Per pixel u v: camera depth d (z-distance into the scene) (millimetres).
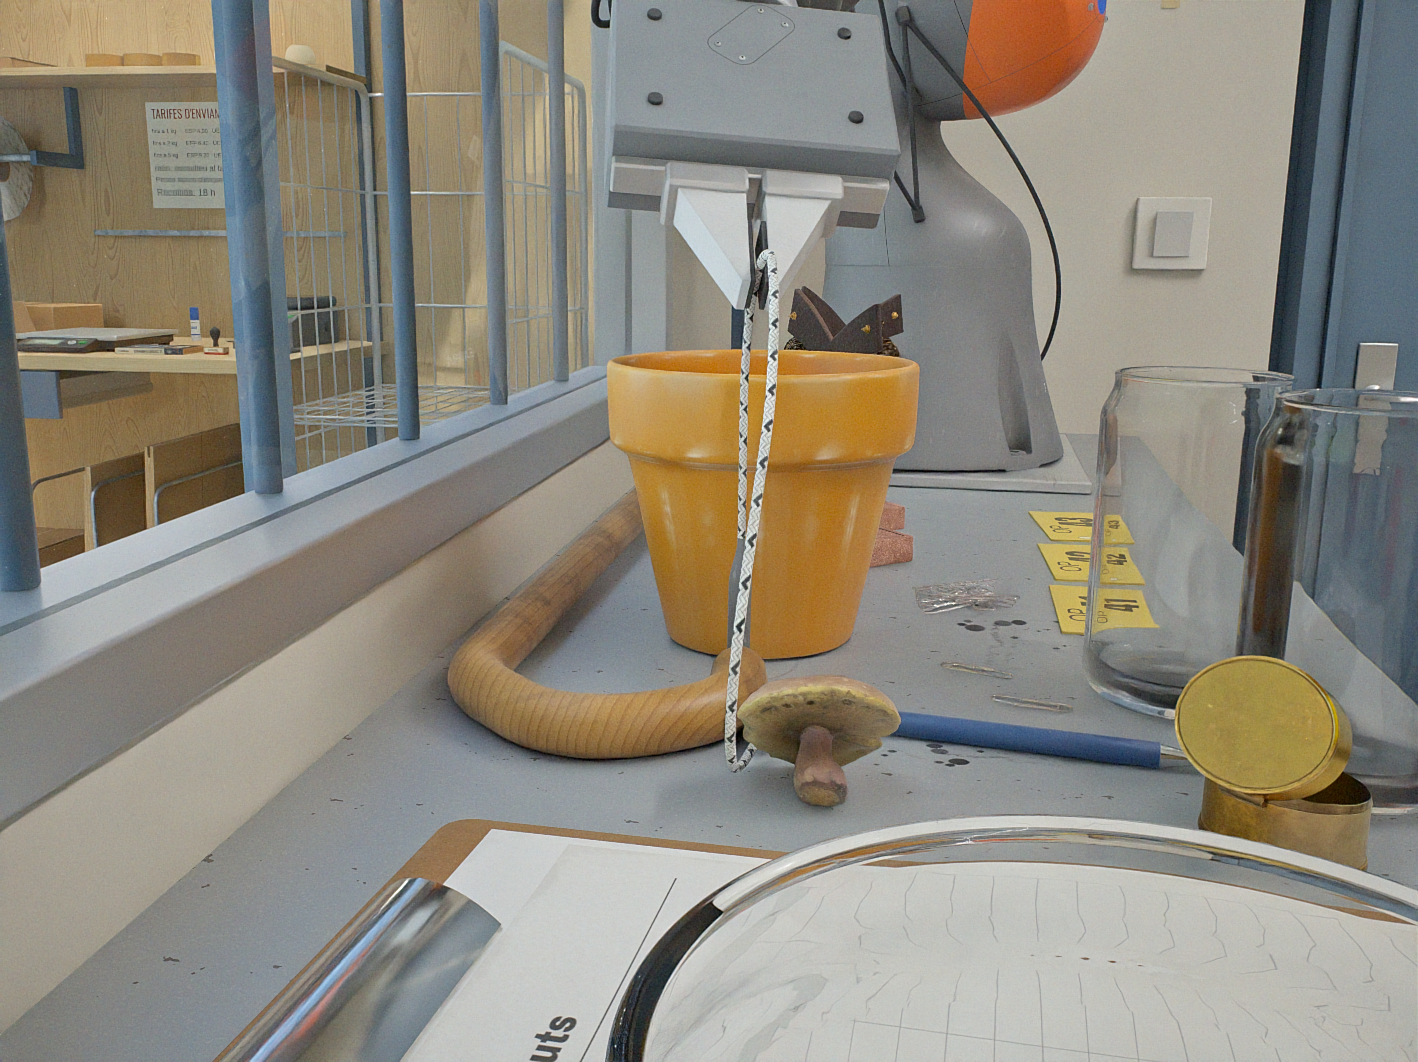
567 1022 300
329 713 480
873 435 545
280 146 3766
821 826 414
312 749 467
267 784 434
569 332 3757
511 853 384
